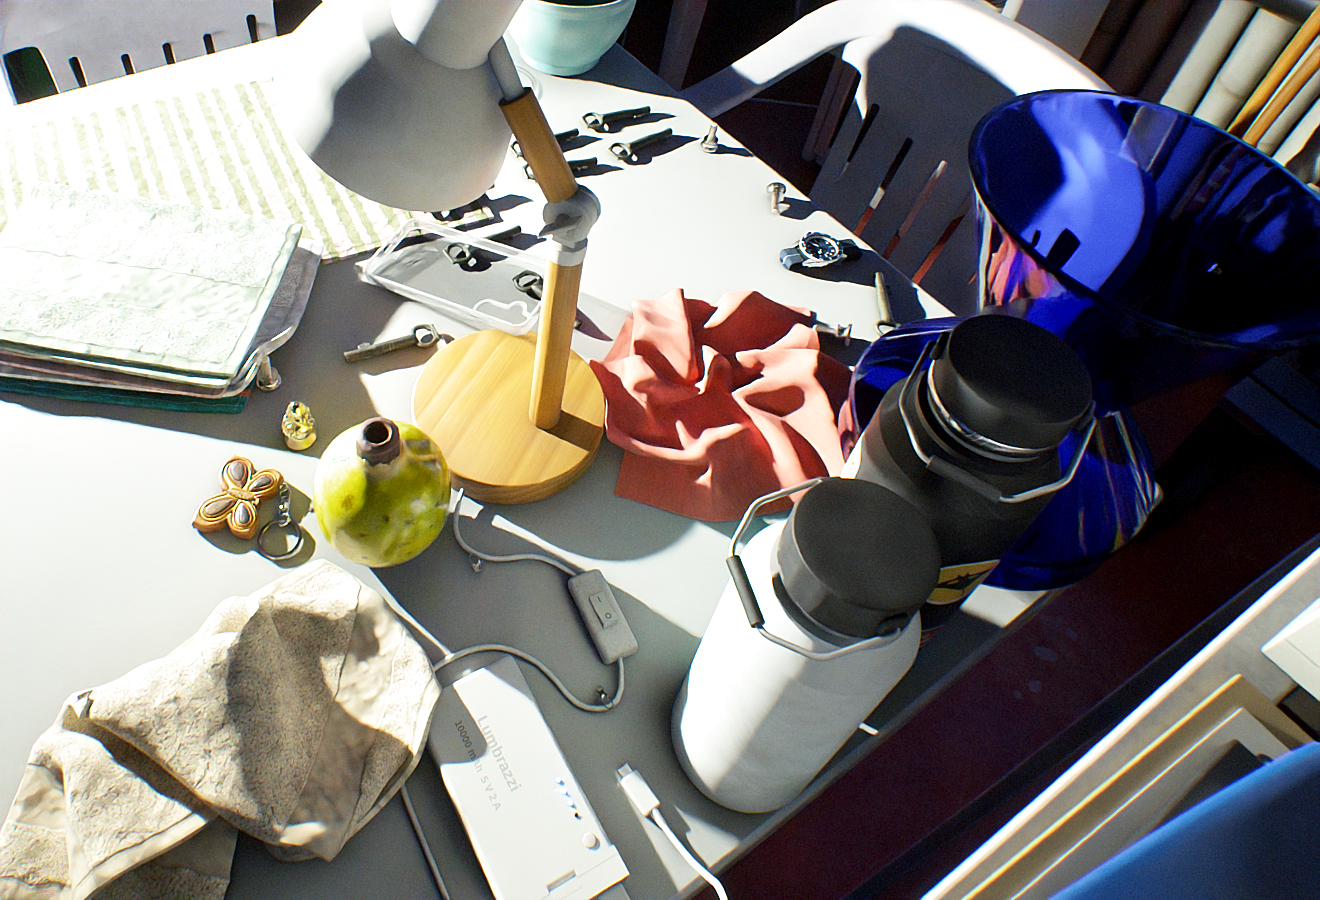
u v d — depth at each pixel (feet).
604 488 2.359
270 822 1.718
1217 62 5.735
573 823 1.799
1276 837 0.825
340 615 2.014
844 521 1.420
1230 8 5.520
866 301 2.867
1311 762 0.870
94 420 2.403
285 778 1.786
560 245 1.922
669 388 2.501
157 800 1.765
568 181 1.835
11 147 3.075
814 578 1.362
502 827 1.787
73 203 2.750
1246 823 0.829
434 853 1.796
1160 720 1.008
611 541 2.261
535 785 1.841
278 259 2.672
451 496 2.164
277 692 1.849
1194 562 5.018
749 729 1.625
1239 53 5.554
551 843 1.774
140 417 2.418
